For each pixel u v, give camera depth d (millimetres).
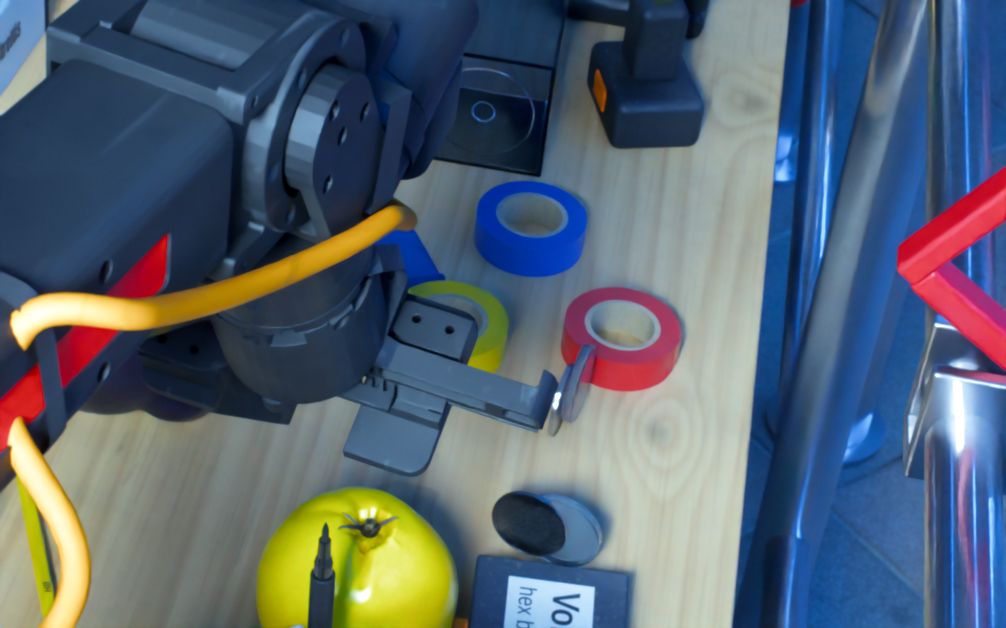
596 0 1468
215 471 1135
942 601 868
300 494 1129
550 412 1195
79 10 600
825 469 1573
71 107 575
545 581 1069
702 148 1390
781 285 2535
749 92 1441
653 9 1343
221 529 1105
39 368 520
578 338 1213
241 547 1098
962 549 884
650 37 1350
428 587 995
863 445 2338
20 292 511
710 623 1094
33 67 1376
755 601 1662
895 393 2418
